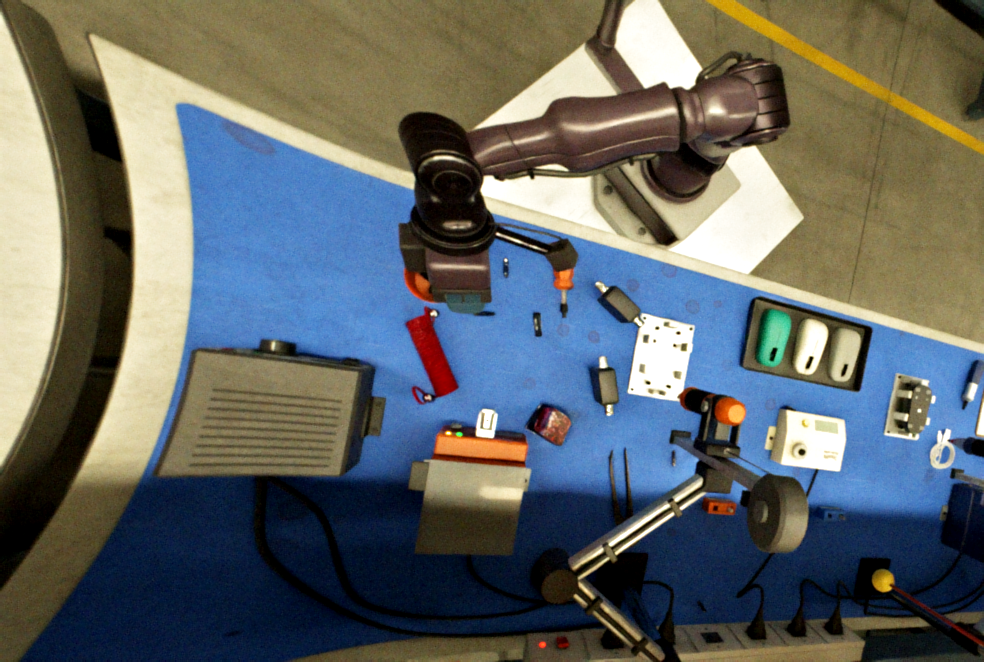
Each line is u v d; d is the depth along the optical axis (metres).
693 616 1.056
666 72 1.075
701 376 0.999
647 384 0.932
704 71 0.490
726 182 0.978
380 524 0.802
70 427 1.353
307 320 0.738
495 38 1.534
